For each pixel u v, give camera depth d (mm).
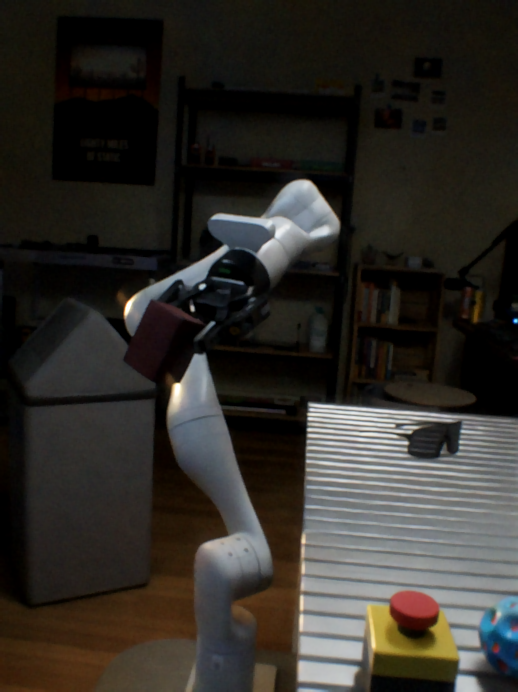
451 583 712
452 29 3428
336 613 645
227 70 3560
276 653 1231
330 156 3593
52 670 1567
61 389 1738
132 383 1830
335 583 700
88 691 1504
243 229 790
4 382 3375
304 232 881
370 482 998
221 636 929
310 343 3484
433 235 3620
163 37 3557
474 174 3546
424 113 3514
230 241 813
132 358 709
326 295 3725
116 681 1123
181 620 1815
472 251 3617
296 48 3510
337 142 3577
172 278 1034
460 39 3433
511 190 3544
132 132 3656
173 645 1235
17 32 3614
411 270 3331
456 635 616
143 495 1909
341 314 3357
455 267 3639
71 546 1832
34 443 1729
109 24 3566
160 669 1163
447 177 3561
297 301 3744
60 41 3603
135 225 3746
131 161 3685
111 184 3718
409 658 499
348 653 580
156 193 3706
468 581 718
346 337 3756
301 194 902
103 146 3683
